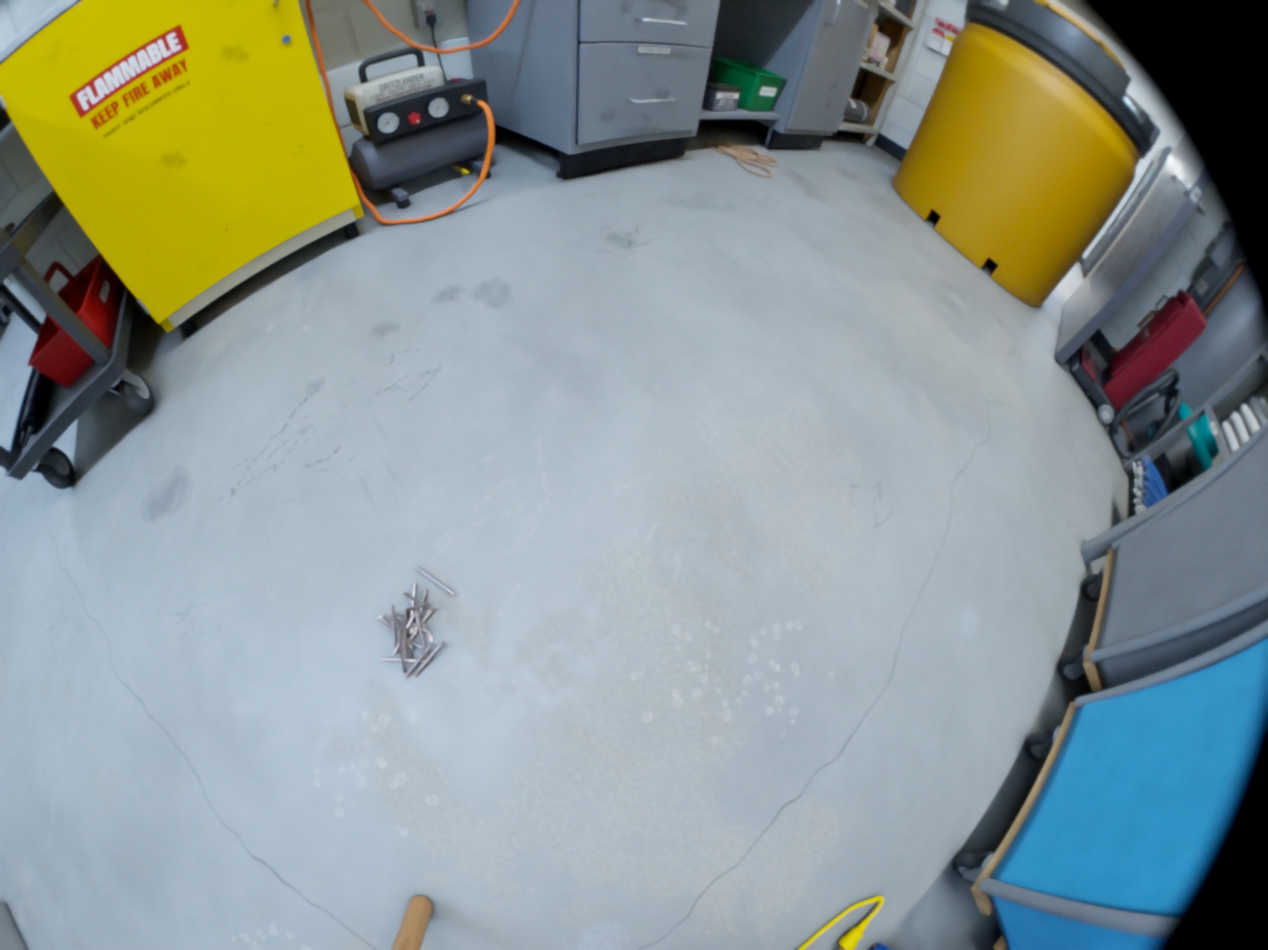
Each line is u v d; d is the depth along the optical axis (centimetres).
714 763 47.3
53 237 51.8
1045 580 51.9
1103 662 30.6
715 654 52.6
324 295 82.3
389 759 48.6
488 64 81.3
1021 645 47.9
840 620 53.2
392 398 69.5
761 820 43.7
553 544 59.0
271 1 28.9
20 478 50.5
